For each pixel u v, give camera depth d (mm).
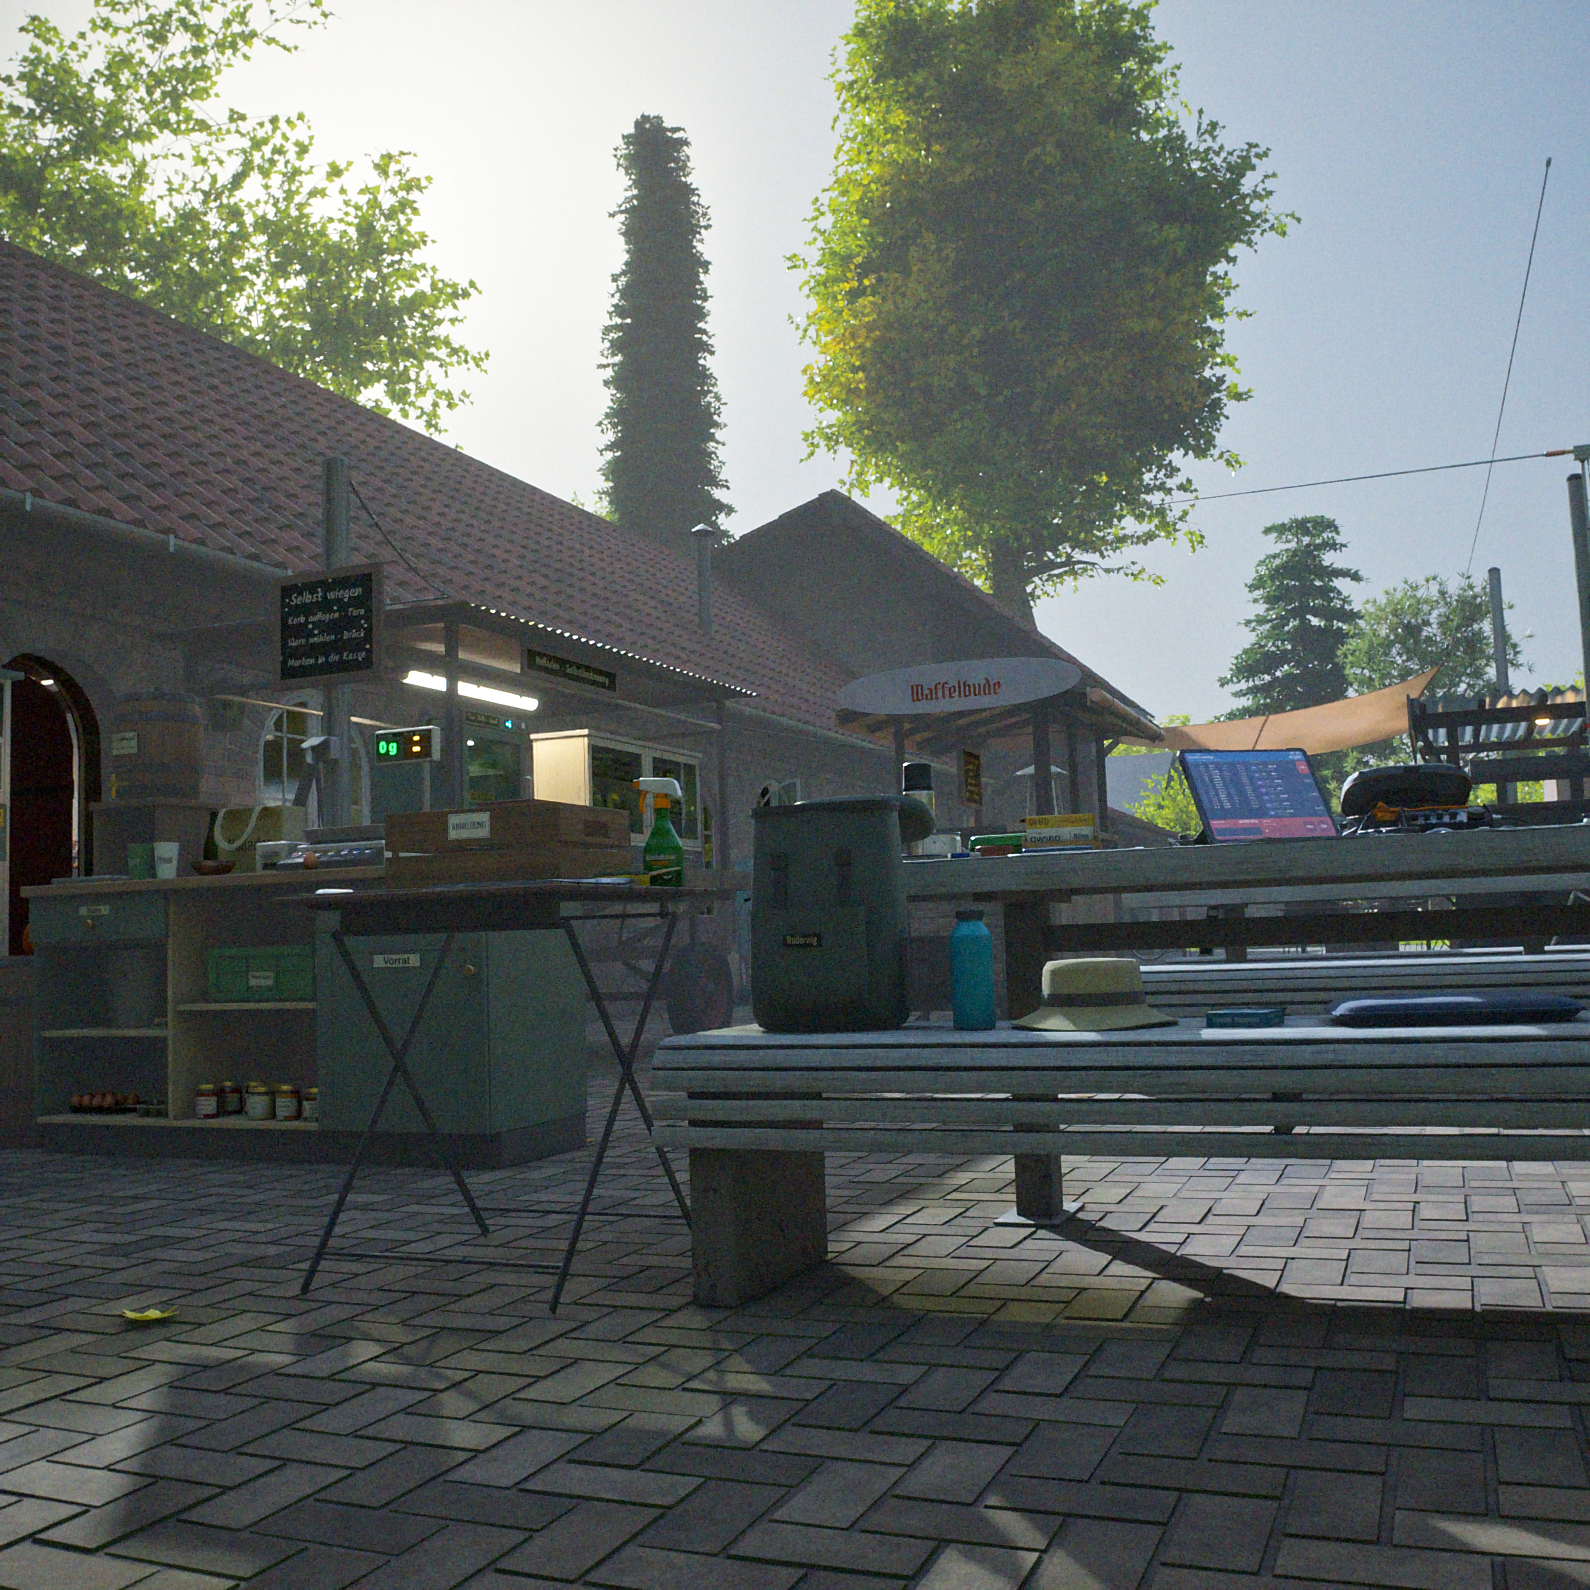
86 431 8689
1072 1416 1972
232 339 33239
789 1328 2473
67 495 7485
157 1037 5479
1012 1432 1911
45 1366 2357
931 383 33795
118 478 8468
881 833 2749
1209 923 3265
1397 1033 2264
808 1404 2071
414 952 4443
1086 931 3362
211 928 4977
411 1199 3875
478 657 7842
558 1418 2037
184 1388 2226
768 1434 1946
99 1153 4935
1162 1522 1602
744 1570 1518
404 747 5084
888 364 35119
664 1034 10507
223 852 5172
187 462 9643
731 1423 1991
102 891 4876
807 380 36548
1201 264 36252
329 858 4765
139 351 11416
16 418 8160
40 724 8550
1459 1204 3288
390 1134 4517
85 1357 2405
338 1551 1598
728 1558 1558
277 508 9998
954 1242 3118
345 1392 2181
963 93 34762
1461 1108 2181
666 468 34058
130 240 30247
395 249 32930
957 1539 1578
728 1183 2634
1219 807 3118
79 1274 3050
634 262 34962
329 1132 4600
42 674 10634
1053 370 34371
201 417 10837
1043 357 35373
